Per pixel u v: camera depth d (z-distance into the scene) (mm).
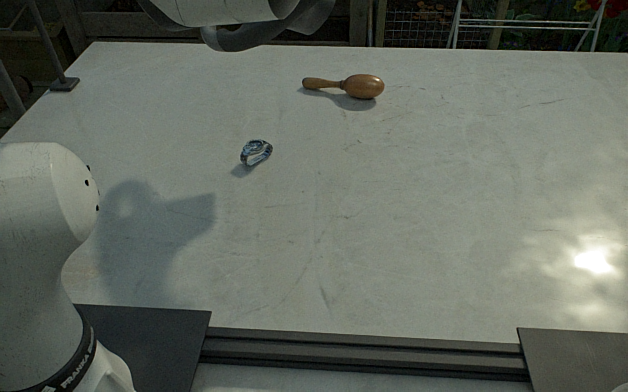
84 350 534
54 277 444
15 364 466
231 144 1117
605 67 1377
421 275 830
